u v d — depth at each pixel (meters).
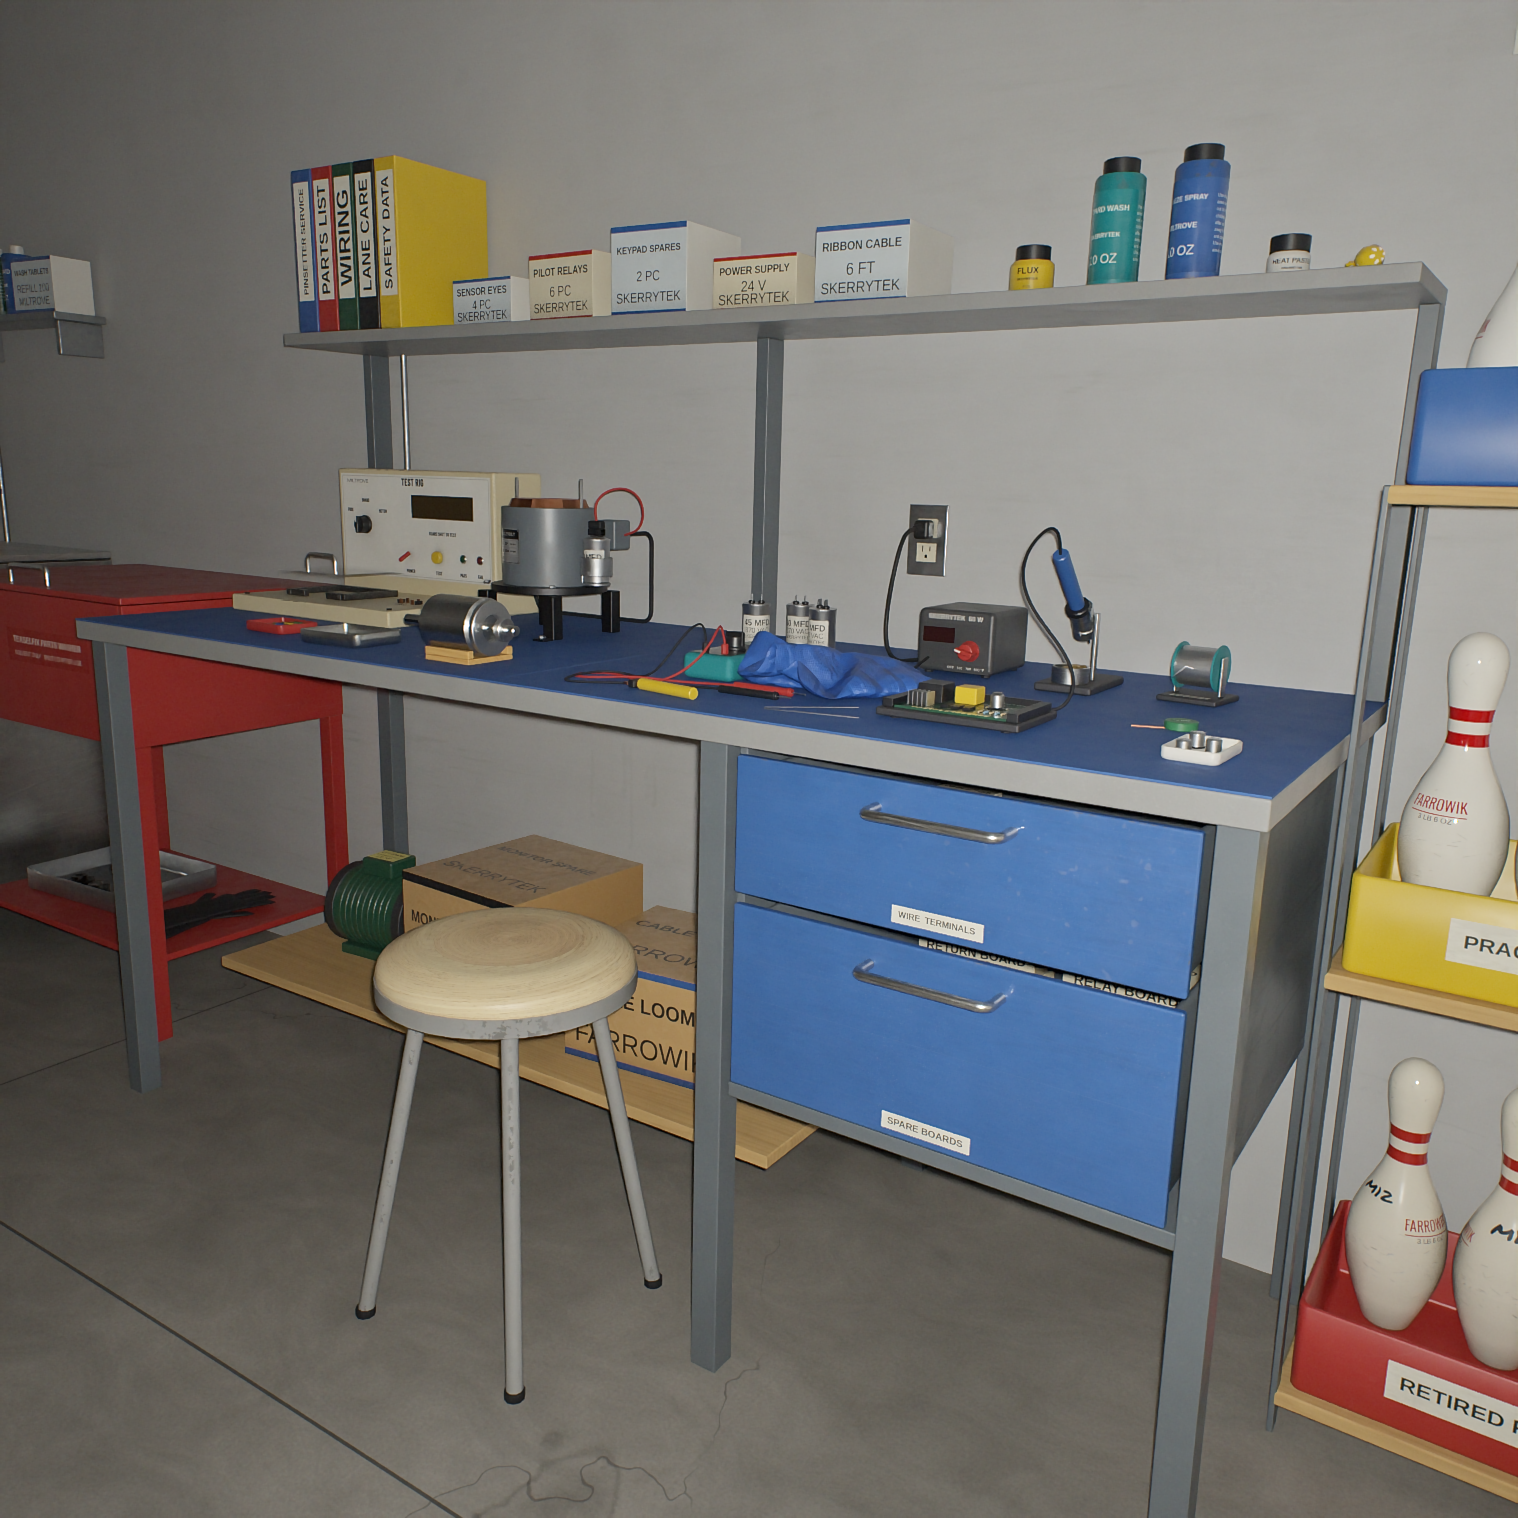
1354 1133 1.857
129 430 3.255
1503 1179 1.637
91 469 3.379
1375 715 1.642
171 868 3.173
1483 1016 1.419
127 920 2.356
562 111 2.338
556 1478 1.531
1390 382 1.673
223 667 2.643
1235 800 1.184
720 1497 1.509
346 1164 2.200
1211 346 1.786
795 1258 1.965
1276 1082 1.666
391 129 2.581
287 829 3.170
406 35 2.517
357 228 2.352
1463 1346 1.709
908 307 1.771
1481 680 1.540
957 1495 1.521
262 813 3.217
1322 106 1.666
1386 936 1.474
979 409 1.989
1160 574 1.876
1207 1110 1.269
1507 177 1.570
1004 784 1.310
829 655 1.698
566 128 2.340
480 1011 1.574
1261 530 1.789
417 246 2.339
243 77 2.797
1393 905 1.464
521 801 2.697
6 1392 1.659
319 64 2.662
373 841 2.992
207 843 3.374
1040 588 1.981
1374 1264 1.699
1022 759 1.296
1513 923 1.400
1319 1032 1.519
